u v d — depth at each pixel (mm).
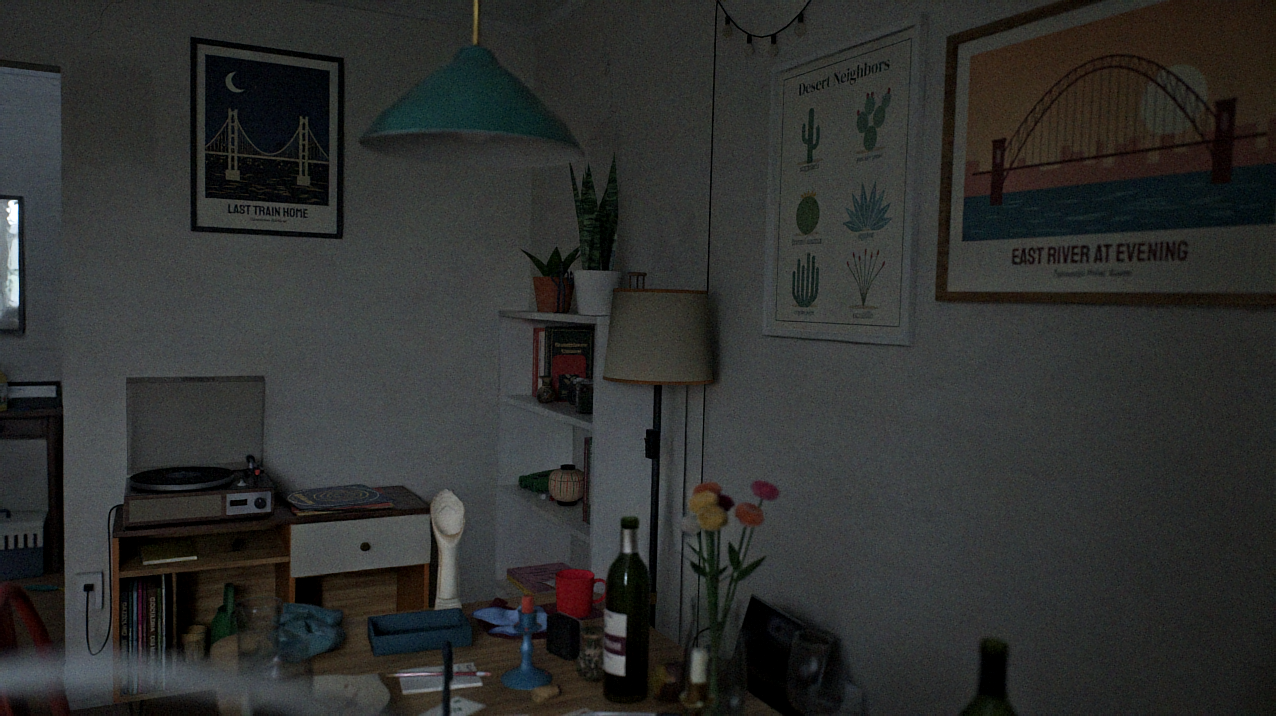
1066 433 1550
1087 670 1516
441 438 3625
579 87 3310
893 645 1914
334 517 3057
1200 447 1352
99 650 3057
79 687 3101
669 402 2609
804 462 2173
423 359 3573
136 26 3065
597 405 2507
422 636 1720
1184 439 1373
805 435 2170
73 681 260
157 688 2869
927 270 1827
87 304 3051
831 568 2088
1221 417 1325
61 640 3705
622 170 3010
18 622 3890
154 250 3130
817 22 2127
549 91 3560
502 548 3237
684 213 2660
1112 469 1476
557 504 2936
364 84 3409
